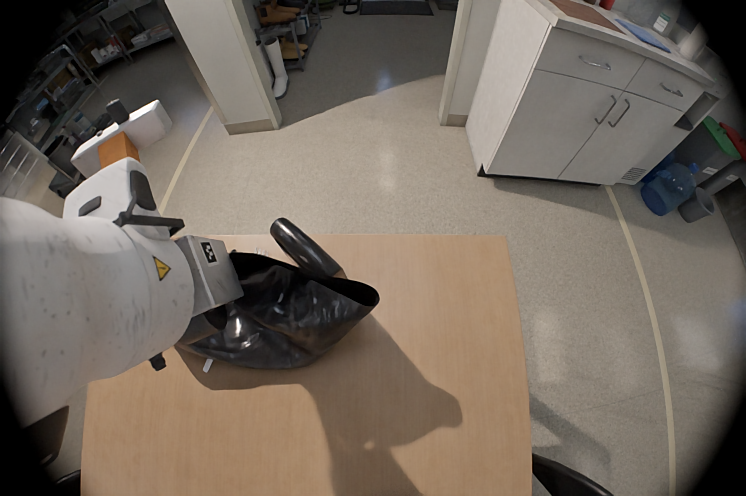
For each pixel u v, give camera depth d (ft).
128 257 0.315
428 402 1.082
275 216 4.374
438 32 7.405
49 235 0.183
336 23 7.944
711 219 4.159
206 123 5.674
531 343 3.369
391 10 8.388
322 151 4.981
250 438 1.018
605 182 4.080
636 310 3.435
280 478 0.944
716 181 3.712
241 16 3.169
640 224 4.132
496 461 0.950
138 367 1.139
